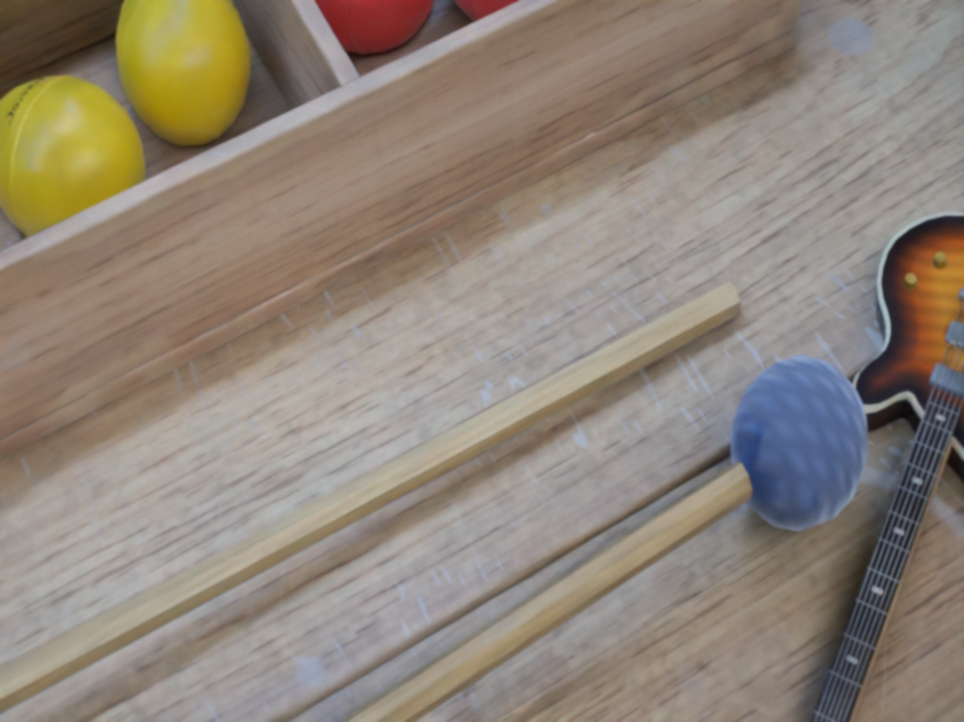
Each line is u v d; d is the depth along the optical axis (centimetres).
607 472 47.4
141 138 55.1
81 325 47.8
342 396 49.4
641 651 44.0
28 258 45.8
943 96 55.3
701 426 48.1
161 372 50.0
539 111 52.6
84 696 44.1
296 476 47.8
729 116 55.3
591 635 44.4
